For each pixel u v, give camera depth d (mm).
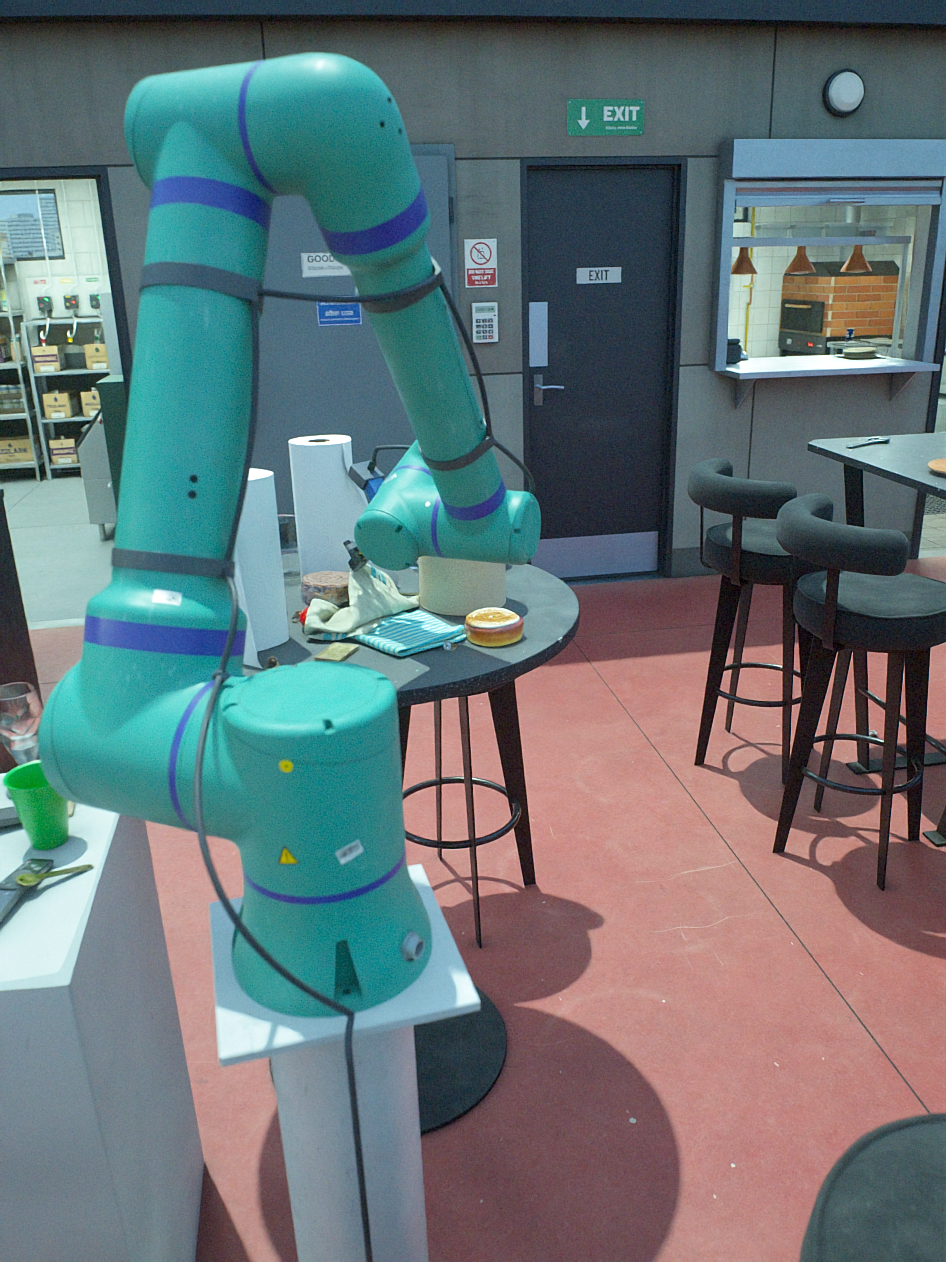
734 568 2973
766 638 4402
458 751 3467
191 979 2382
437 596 1743
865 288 8346
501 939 2495
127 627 921
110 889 1337
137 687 922
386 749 881
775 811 3030
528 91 4353
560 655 4282
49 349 7997
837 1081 2027
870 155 4528
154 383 936
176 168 930
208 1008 2286
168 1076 1617
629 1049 2131
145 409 940
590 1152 1884
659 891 2665
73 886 1260
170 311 931
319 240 4366
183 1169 1668
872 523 5368
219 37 4082
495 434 4853
